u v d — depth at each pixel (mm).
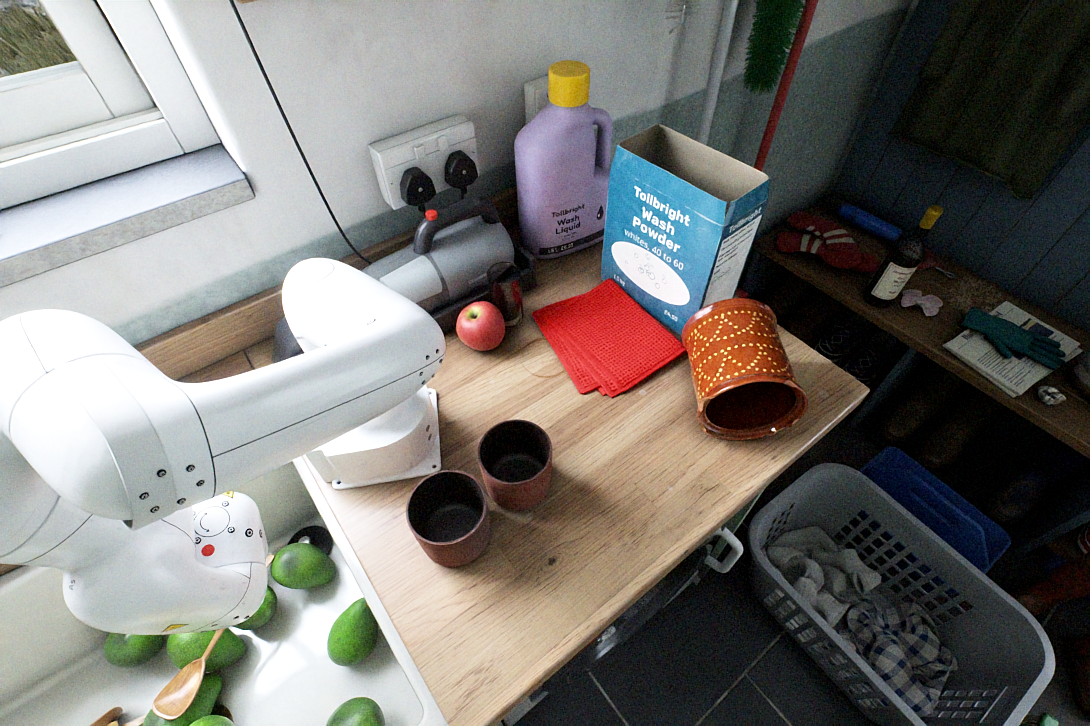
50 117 598
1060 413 1253
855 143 1658
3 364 310
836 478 1391
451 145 768
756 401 705
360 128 709
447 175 781
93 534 378
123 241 608
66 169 616
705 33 996
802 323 1801
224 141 665
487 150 857
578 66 736
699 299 730
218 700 730
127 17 569
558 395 735
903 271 1366
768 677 1312
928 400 1678
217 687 718
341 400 376
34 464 292
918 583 1329
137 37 584
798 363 770
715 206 629
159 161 667
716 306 682
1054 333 1393
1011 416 1680
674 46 968
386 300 451
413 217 849
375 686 738
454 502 620
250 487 754
